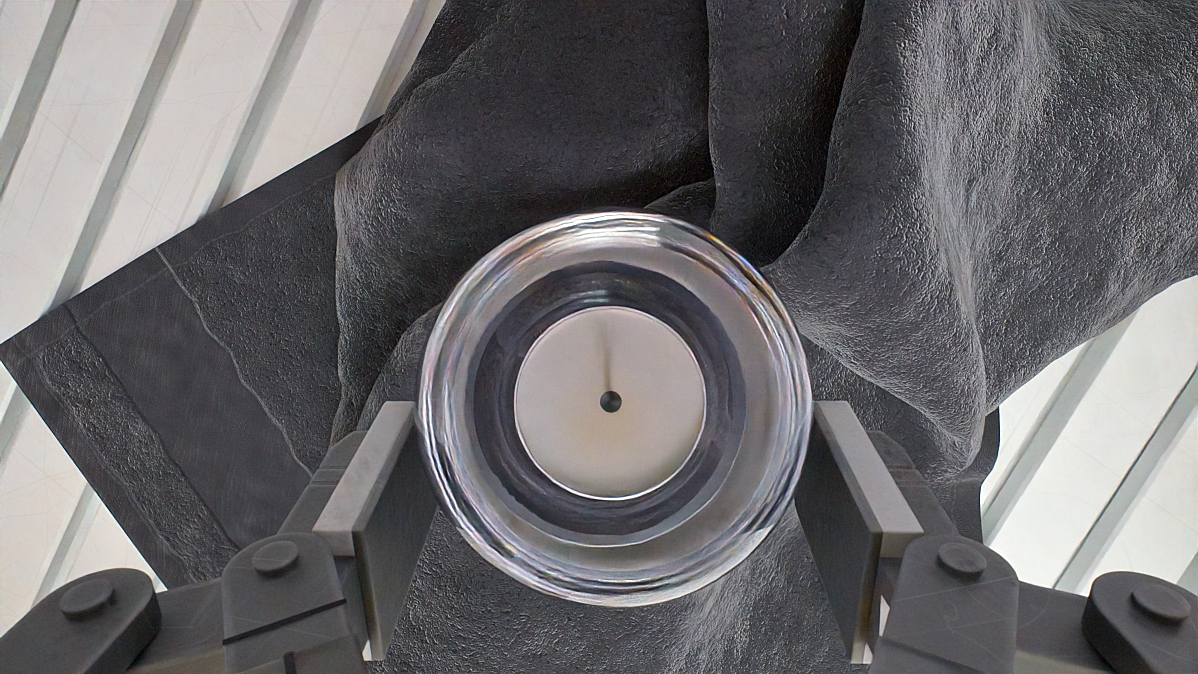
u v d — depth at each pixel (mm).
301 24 292
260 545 94
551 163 222
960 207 220
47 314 294
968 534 290
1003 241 245
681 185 237
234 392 295
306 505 109
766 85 194
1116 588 85
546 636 239
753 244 205
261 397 295
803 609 286
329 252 287
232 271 289
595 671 245
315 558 91
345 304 263
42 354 296
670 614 246
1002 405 291
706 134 229
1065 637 85
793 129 202
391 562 110
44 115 288
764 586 283
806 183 206
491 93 218
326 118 285
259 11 280
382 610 105
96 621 83
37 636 81
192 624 89
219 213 286
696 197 225
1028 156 235
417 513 124
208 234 288
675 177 235
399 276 248
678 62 218
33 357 296
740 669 276
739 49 192
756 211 202
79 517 317
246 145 296
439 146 220
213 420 297
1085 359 297
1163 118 242
